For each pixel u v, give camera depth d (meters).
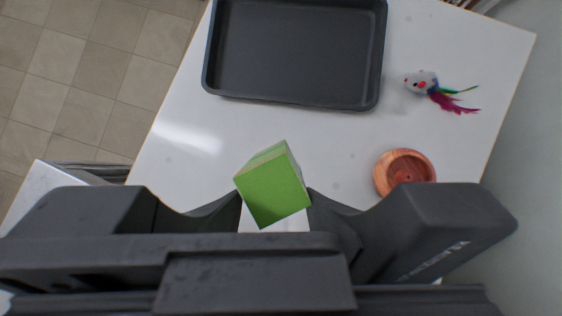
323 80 0.402
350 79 0.400
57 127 1.328
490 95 0.391
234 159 0.404
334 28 0.408
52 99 1.342
